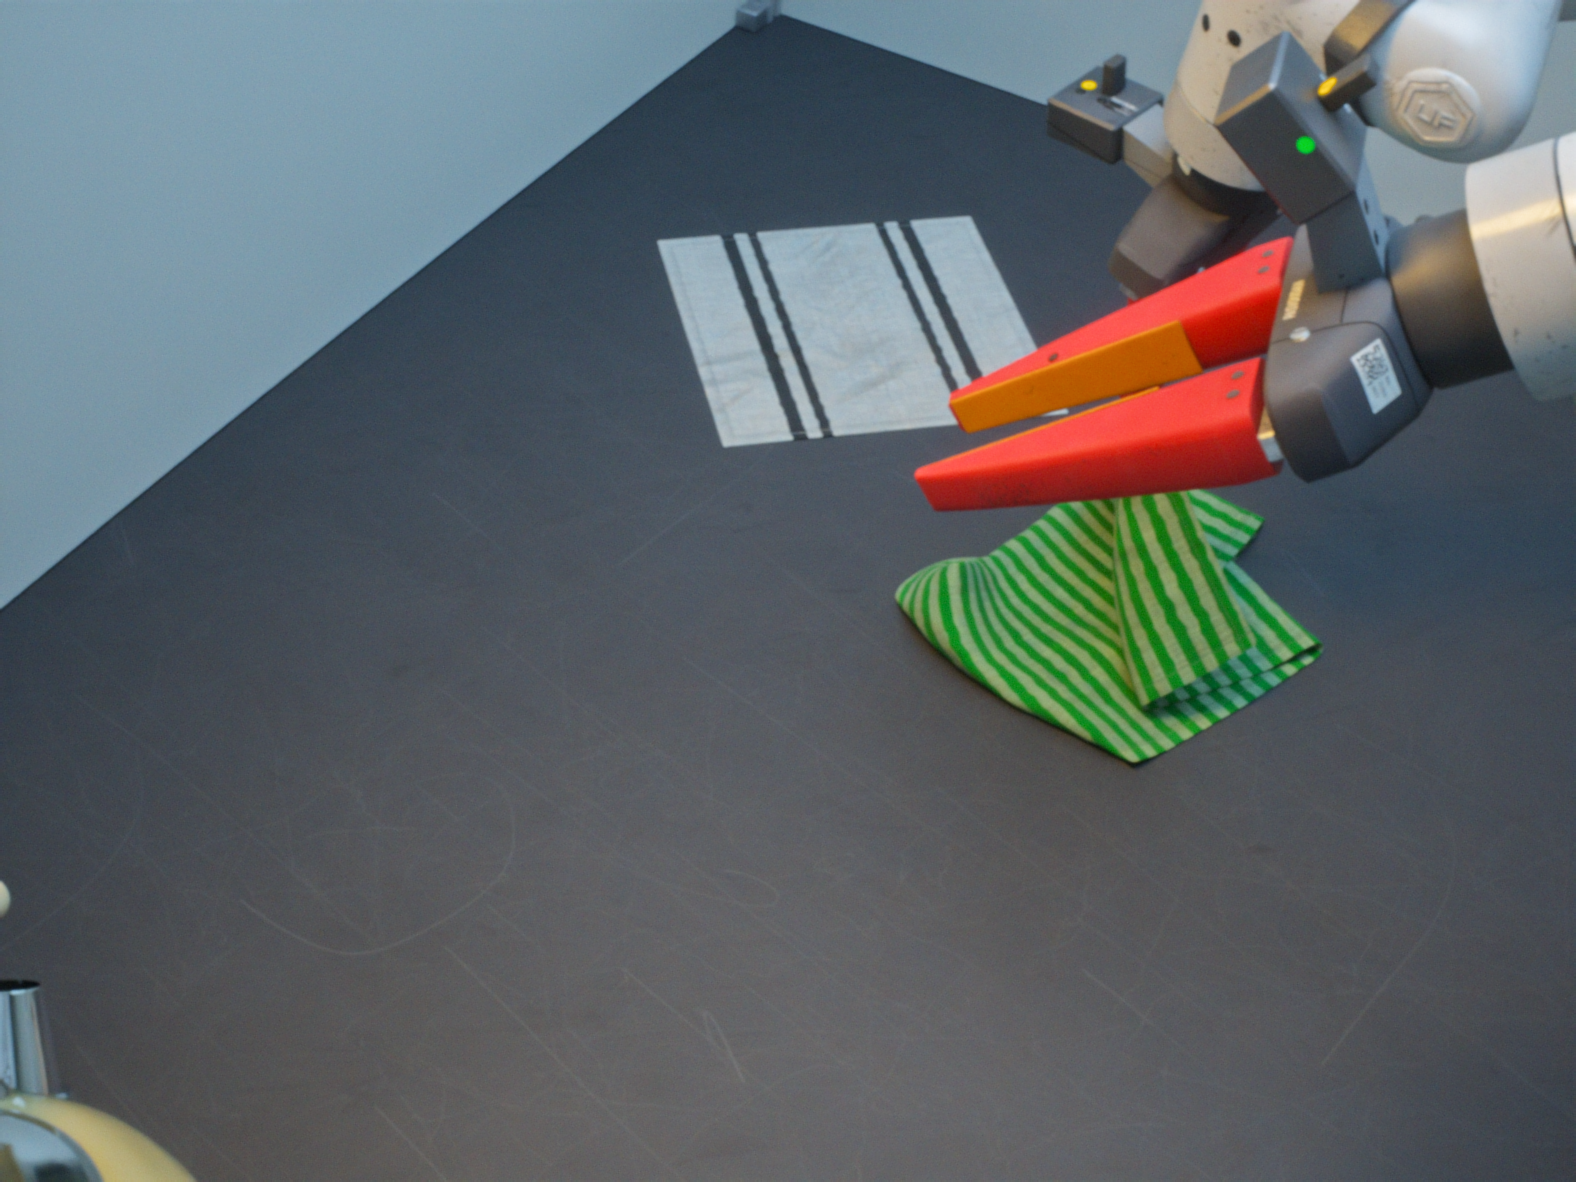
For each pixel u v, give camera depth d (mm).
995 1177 1059
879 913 1171
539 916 1156
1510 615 1363
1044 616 1331
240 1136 1048
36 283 1207
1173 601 1256
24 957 1113
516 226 1592
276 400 1439
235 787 1204
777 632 1315
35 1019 873
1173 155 1105
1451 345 677
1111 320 778
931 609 1300
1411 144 980
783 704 1274
